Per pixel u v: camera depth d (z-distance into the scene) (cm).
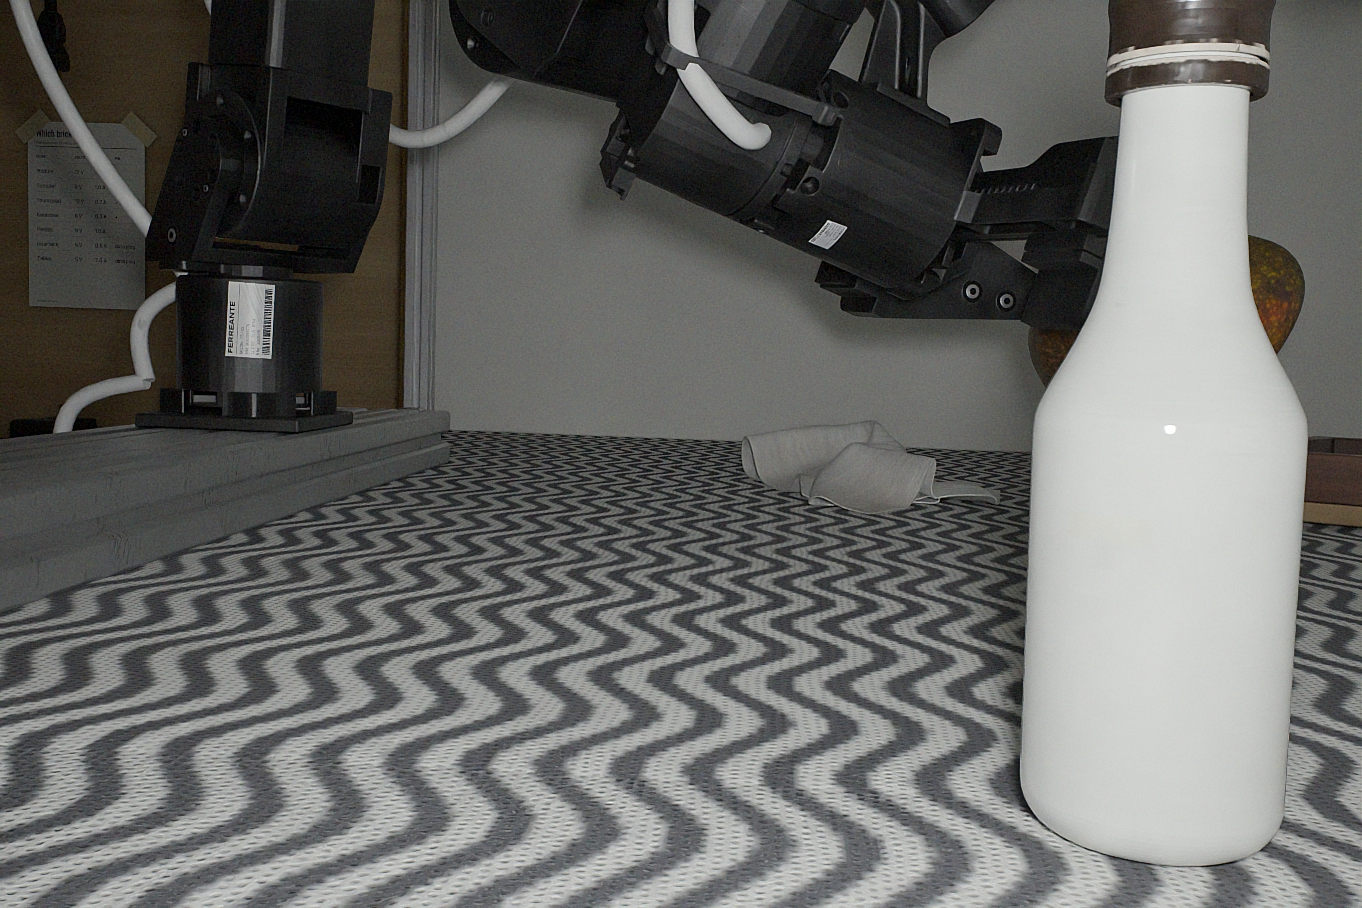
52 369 159.1
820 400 101.3
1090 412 18.8
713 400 101.9
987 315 51.9
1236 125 18.9
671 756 23.4
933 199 42.5
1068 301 40.2
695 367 101.8
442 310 102.9
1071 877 18.6
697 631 33.6
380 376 156.2
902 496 61.8
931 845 19.6
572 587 39.1
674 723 25.4
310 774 21.8
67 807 20.0
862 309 51.4
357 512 54.0
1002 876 18.5
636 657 30.6
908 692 28.3
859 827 20.2
